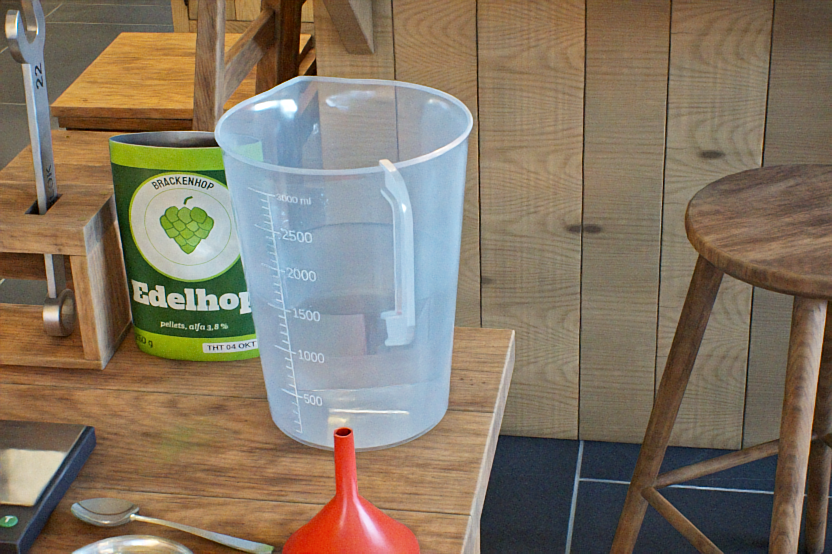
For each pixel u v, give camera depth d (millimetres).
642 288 2393
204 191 1127
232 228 1140
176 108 2627
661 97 2251
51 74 4284
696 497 2381
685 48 2213
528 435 2547
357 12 2164
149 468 1050
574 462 2478
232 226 1139
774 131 2245
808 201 1807
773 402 2443
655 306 2403
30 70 1121
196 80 2088
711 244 1707
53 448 1038
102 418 1110
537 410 2523
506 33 2248
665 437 1952
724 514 2339
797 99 2219
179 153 1114
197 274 1151
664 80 2239
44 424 1066
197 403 1124
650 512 2350
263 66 2443
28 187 1191
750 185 1851
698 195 1826
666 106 2258
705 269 1826
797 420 1700
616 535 2048
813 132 2236
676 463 2466
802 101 2219
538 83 2273
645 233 2351
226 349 1174
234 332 1169
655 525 2320
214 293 1156
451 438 1071
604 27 2219
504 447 2524
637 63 2235
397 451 1058
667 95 2251
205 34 2056
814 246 1699
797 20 2168
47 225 1126
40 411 1122
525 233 2385
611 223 2353
